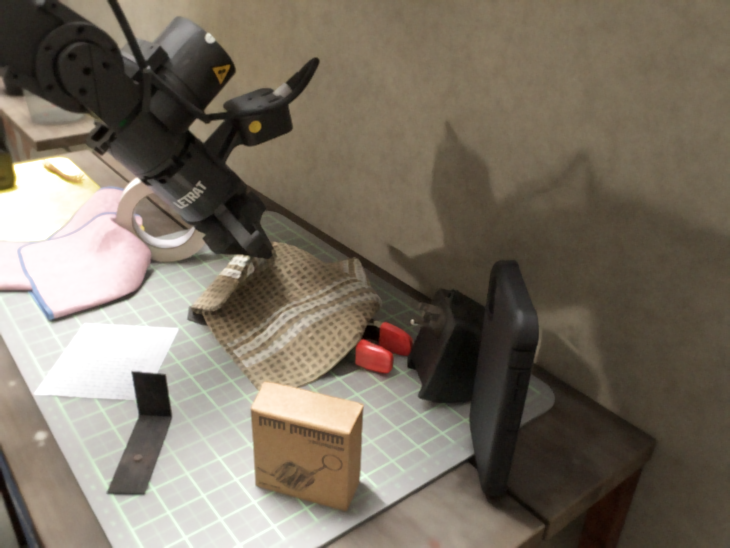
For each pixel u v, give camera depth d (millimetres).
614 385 551
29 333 619
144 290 694
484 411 462
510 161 574
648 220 485
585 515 618
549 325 590
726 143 426
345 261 748
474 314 528
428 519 451
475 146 601
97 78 445
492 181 597
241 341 611
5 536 1294
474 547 432
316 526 438
